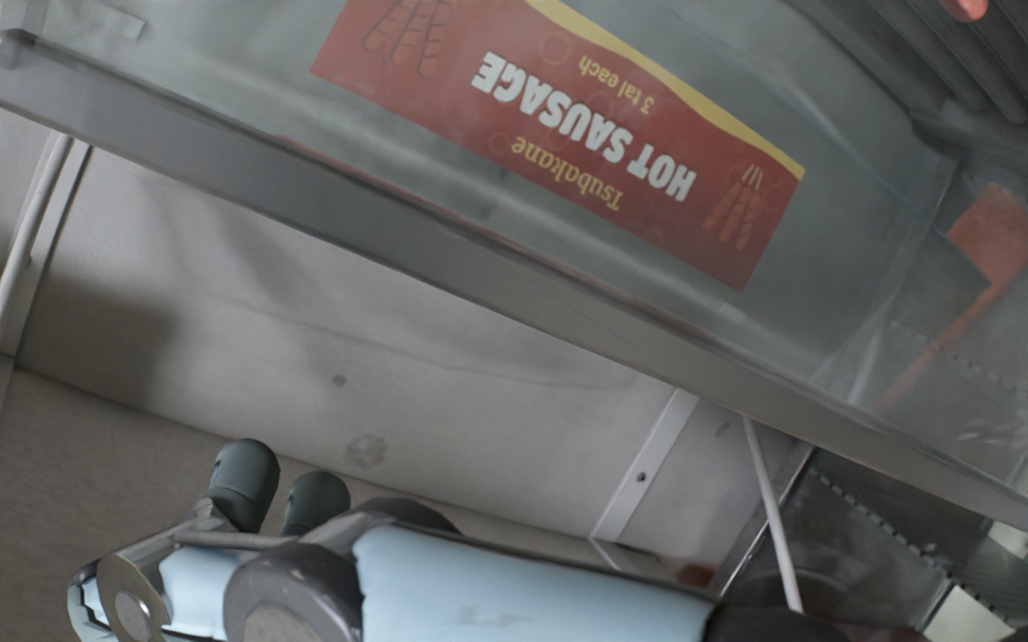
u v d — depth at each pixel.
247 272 0.465
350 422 0.524
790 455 0.629
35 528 0.308
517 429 0.575
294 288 0.480
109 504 0.359
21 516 0.309
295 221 0.141
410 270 0.153
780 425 0.206
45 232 0.404
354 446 0.531
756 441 0.549
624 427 0.611
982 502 0.269
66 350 0.435
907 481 0.241
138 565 0.102
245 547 0.102
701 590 0.079
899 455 0.233
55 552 0.303
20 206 0.397
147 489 0.391
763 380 0.198
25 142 0.386
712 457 0.659
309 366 0.500
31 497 0.325
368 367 0.516
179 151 0.129
